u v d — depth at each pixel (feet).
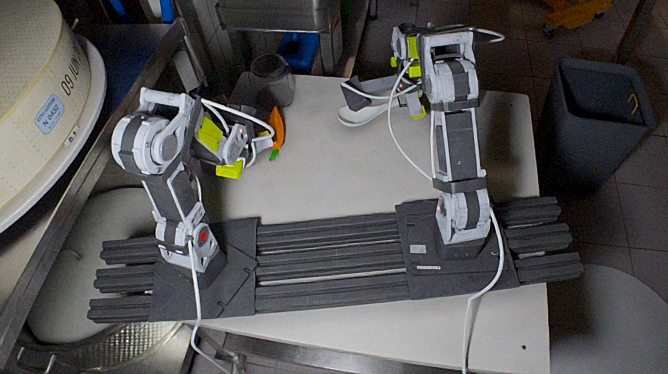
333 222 2.906
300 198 3.194
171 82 6.575
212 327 2.707
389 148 3.412
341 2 6.265
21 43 2.334
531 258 2.658
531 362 2.418
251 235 2.865
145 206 4.702
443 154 2.320
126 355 3.745
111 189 4.896
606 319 4.420
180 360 3.891
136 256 2.879
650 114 4.284
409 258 2.699
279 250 2.948
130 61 2.980
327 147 3.458
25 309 1.992
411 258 2.666
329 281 2.666
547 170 5.164
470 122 2.290
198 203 2.320
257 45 5.593
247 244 2.828
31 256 2.023
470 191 2.294
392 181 3.229
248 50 5.319
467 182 2.272
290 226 2.909
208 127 2.263
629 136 4.360
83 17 4.765
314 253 2.783
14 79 2.128
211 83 2.918
